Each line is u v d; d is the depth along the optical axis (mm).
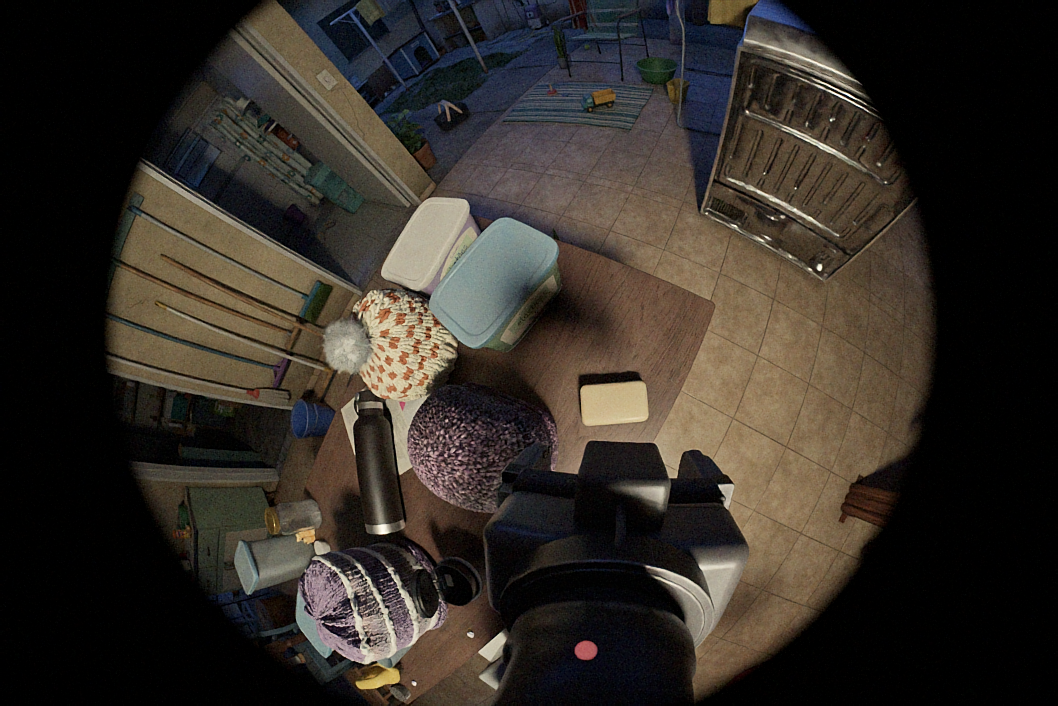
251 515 1193
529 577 59
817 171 521
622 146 1485
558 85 1974
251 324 1211
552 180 1569
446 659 281
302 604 304
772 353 881
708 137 1296
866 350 672
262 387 1386
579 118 1699
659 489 70
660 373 355
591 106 1641
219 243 892
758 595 553
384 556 326
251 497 1326
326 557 273
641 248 1237
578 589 53
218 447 2244
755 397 862
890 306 638
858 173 392
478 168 1862
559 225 1438
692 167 1273
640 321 388
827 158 456
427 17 3378
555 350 420
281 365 1437
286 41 626
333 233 2403
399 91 3721
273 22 506
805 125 441
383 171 1599
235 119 1393
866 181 383
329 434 535
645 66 1627
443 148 2169
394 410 487
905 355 546
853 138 334
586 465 86
